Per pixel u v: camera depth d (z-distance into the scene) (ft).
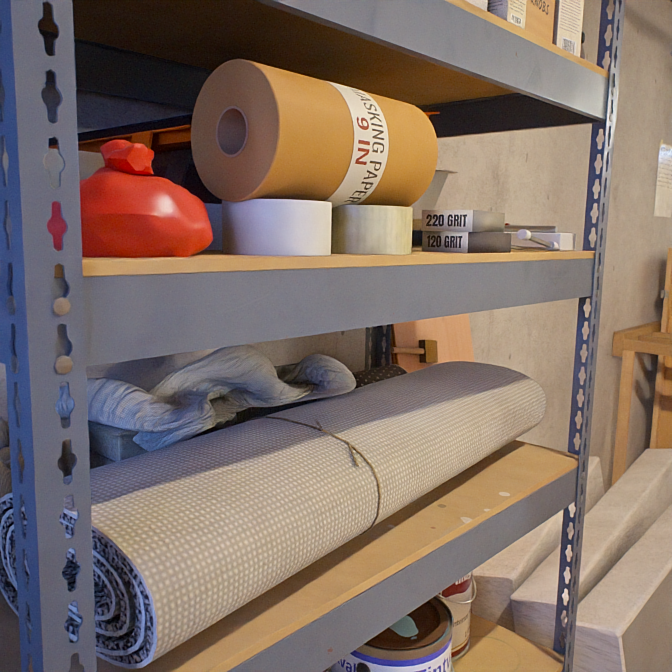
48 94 2.873
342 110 1.929
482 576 4.765
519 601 4.487
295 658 2.048
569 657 3.755
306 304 1.906
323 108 1.866
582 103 3.083
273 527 1.938
